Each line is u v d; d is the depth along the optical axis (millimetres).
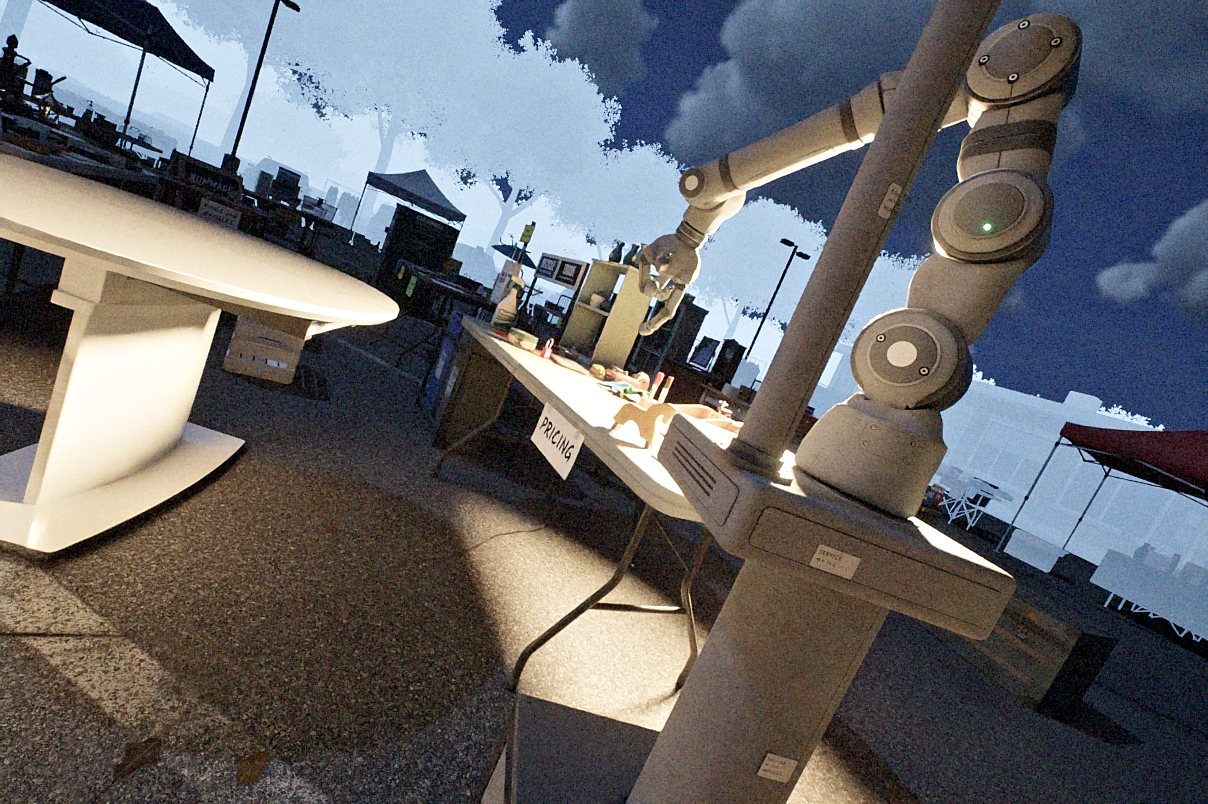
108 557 1224
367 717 1092
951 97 475
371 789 957
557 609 1755
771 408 517
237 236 1758
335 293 1440
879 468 577
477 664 1364
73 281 1144
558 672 1458
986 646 2792
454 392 2690
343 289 1571
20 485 1288
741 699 607
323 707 1074
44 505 1256
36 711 870
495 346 1959
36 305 2433
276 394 2554
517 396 4761
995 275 563
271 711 1023
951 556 512
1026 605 2699
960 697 2356
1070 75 559
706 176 840
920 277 610
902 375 581
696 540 2968
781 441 518
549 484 2893
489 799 864
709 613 2165
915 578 506
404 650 1309
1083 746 2387
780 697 587
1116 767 2311
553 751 832
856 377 628
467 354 2658
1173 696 3869
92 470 1346
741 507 481
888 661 2416
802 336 508
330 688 1123
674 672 1673
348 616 1344
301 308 1144
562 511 2596
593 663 1556
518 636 1539
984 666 2775
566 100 31039
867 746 1705
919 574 506
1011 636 2711
